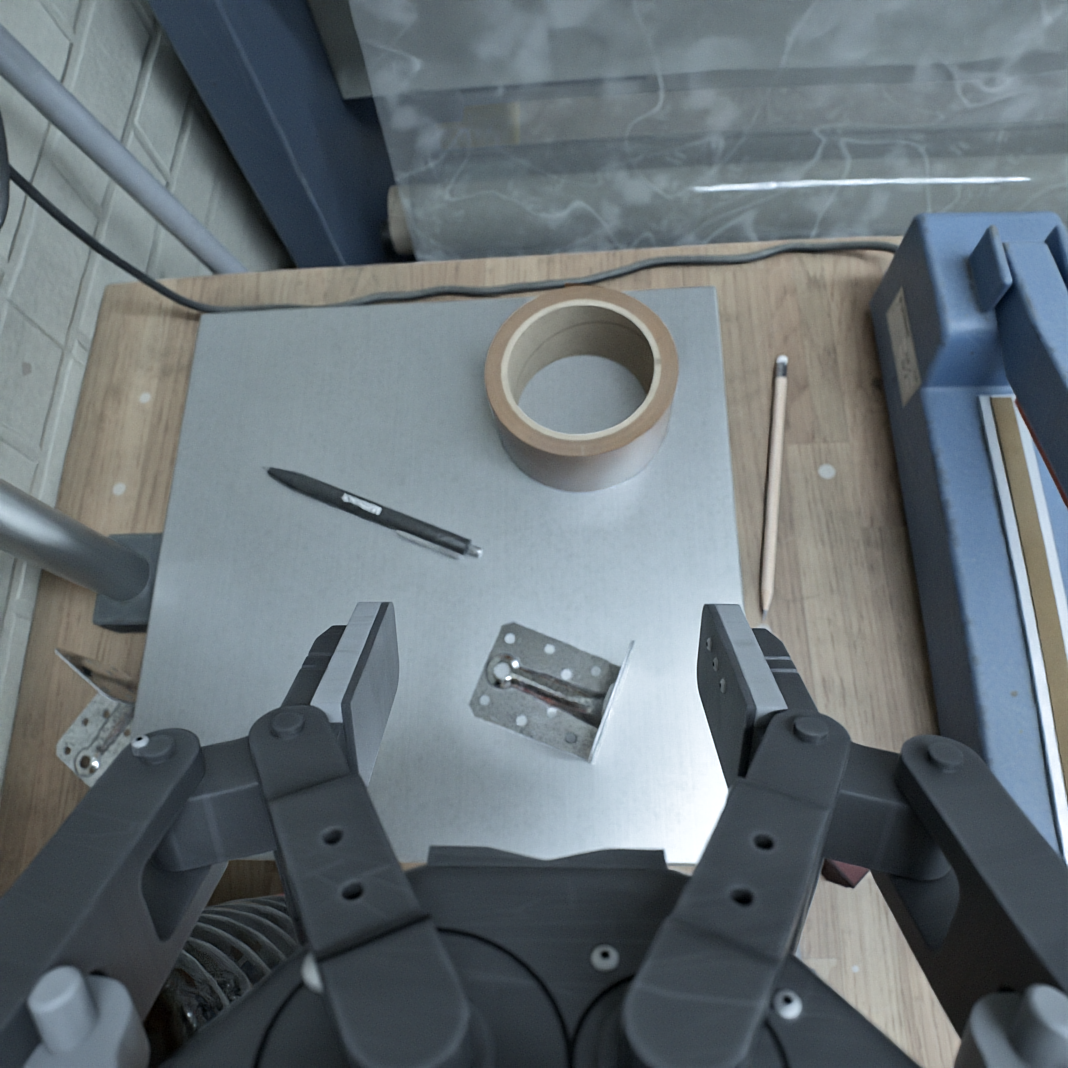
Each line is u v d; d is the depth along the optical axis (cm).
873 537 49.2
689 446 42.1
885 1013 40.4
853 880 38.3
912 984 40.8
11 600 51.2
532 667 38.7
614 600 39.6
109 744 49.2
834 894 42.7
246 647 40.7
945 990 10.0
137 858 9.9
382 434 44.1
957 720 41.7
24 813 48.4
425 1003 7.1
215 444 44.9
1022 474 42.6
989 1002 8.5
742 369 54.0
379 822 9.5
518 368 41.8
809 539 49.5
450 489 42.6
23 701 50.9
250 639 40.8
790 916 8.2
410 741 38.2
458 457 43.2
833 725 11.9
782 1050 7.4
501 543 41.2
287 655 40.3
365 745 13.8
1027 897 8.9
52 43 55.7
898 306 48.3
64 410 57.2
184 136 74.8
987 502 42.7
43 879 9.2
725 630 14.6
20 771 49.4
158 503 54.9
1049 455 37.3
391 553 41.6
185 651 40.9
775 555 49.4
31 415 53.5
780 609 48.2
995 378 44.4
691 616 39.0
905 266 47.0
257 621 41.1
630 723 37.5
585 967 8.4
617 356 43.6
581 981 8.2
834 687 46.4
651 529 40.7
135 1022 8.5
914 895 11.2
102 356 59.6
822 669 46.8
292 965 8.4
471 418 43.9
